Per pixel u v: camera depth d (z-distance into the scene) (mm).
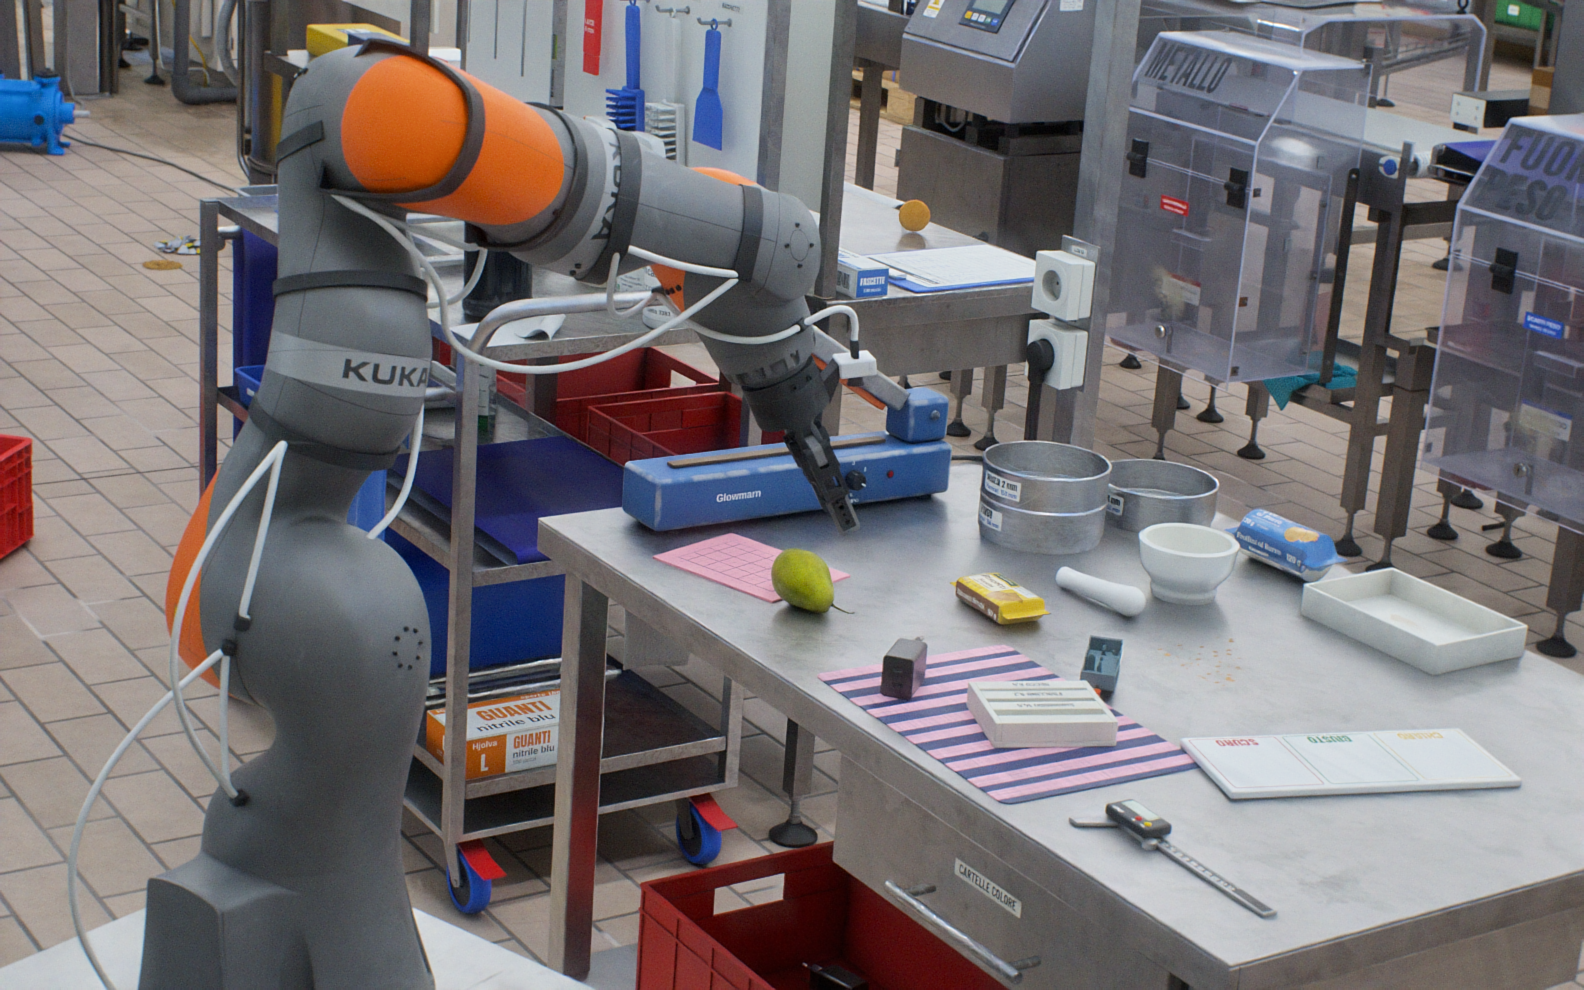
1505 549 5946
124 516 5585
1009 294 4182
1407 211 5671
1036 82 6196
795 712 2679
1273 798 2483
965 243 4454
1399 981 2388
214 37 10066
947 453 3265
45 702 4633
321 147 2202
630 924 3992
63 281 7420
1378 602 3014
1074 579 2972
